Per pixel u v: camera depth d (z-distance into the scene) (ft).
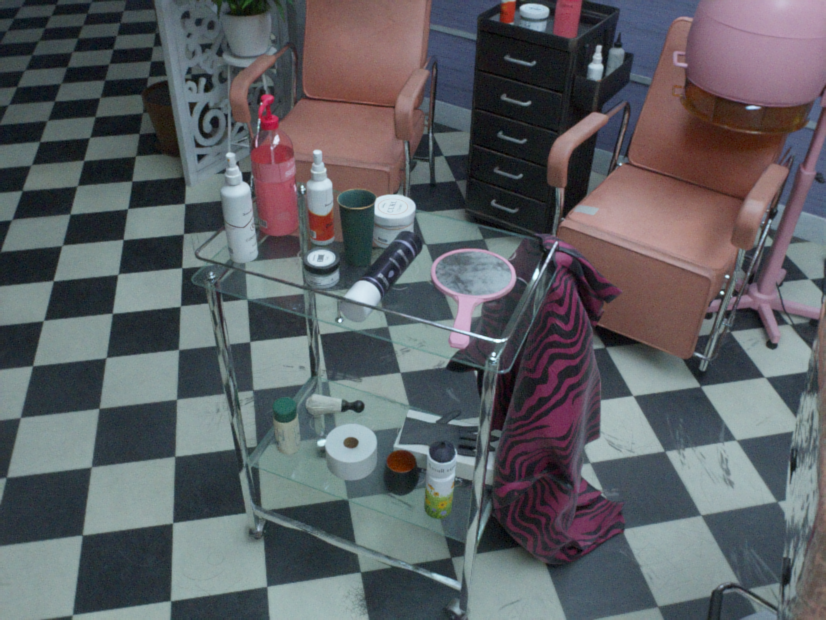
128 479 7.304
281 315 9.196
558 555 6.597
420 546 6.816
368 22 10.017
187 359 8.585
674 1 10.060
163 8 9.797
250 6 10.081
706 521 7.061
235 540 6.821
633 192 8.719
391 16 9.947
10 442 7.611
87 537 6.801
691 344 8.064
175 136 11.845
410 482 5.871
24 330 8.899
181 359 8.583
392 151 9.349
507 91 9.262
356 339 8.896
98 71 14.628
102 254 10.073
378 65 10.110
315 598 6.410
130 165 11.872
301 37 12.015
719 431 7.913
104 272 9.776
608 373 8.544
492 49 9.081
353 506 7.129
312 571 6.604
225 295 9.465
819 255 10.380
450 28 12.108
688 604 6.418
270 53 10.555
